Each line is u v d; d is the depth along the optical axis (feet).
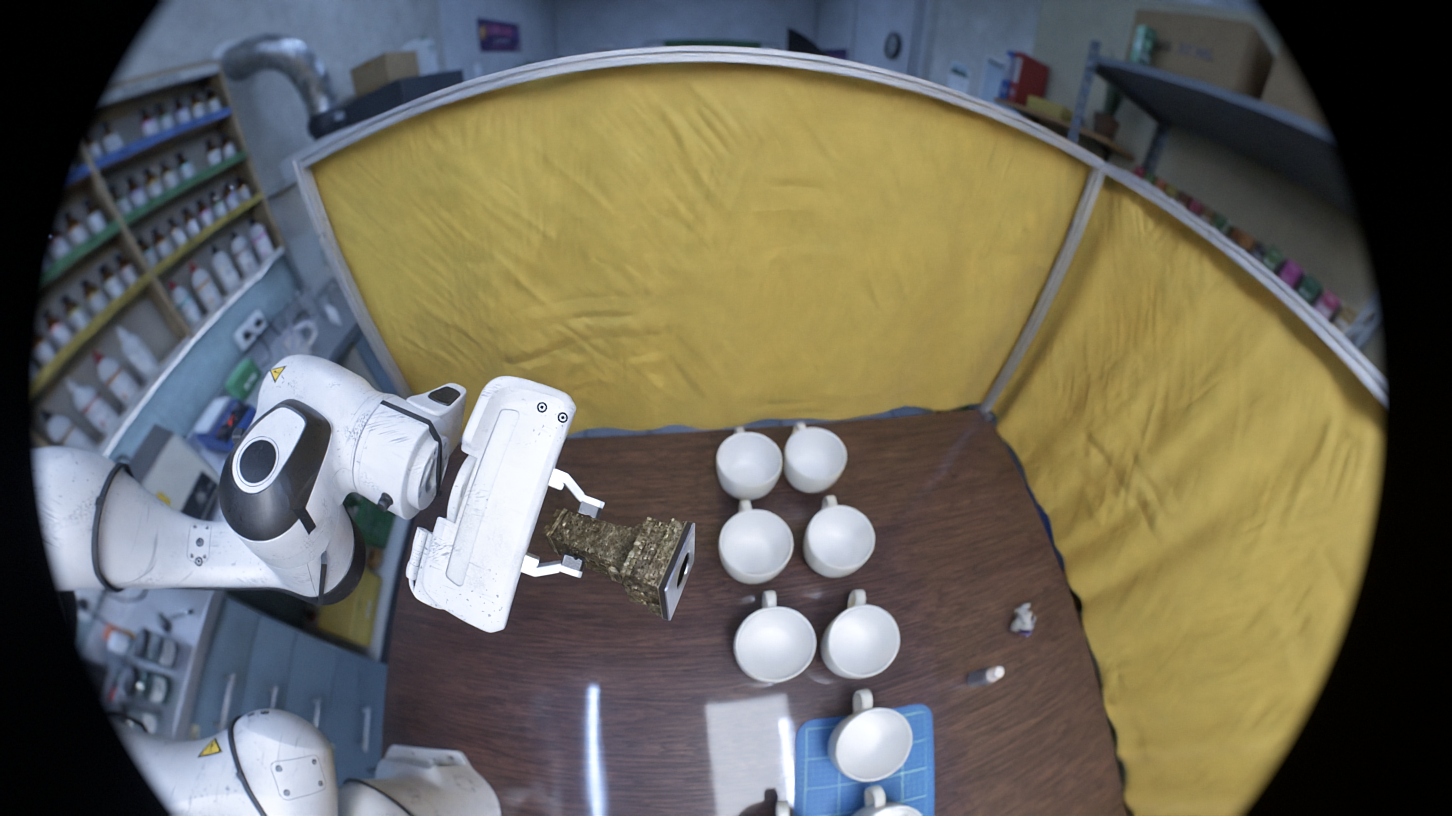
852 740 1.308
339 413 0.678
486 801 0.972
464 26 5.748
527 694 1.468
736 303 1.958
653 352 2.180
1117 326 1.433
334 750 1.603
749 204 1.580
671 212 1.613
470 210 1.416
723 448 2.276
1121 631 1.170
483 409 0.871
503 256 1.618
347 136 0.926
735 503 2.277
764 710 1.482
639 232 1.653
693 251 1.750
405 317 1.784
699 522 2.193
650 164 1.434
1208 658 0.550
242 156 1.705
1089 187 1.321
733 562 1.998
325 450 0.602
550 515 2.187
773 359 2.311
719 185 1.512
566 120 1.246
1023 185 1.462
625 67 1.101
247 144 1.861
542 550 2.033
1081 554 1.669
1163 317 1.074
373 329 1.702
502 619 0.793
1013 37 5.234
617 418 2.562
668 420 2.626
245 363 2.375
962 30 5.506
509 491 0.880
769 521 2.002
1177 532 0.969
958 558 1.964
